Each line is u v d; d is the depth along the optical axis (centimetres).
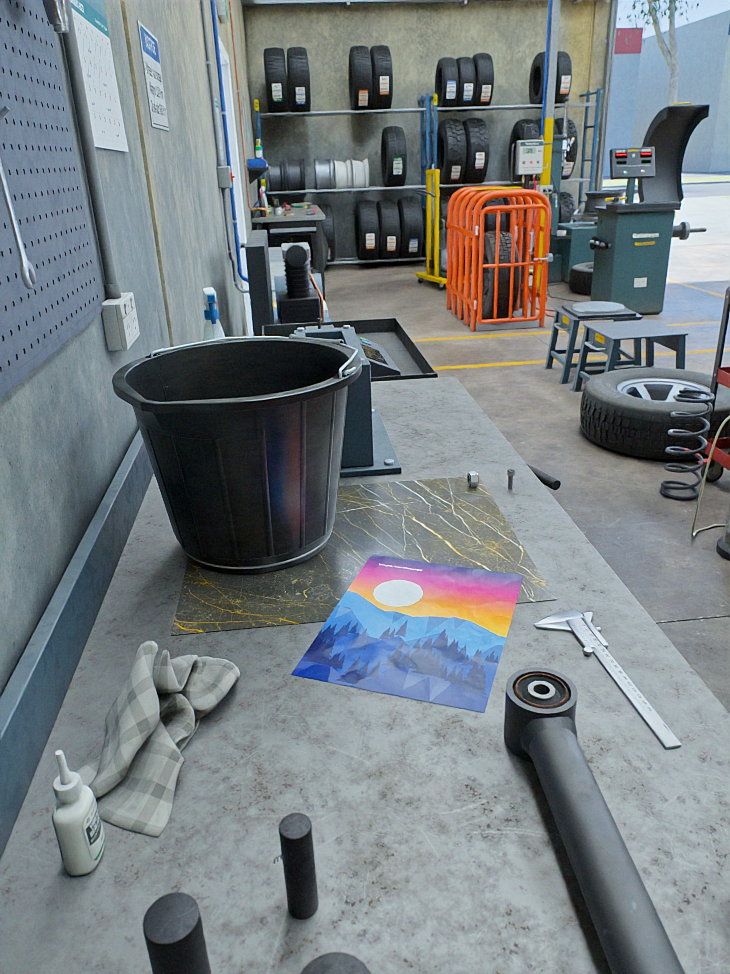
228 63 522.2
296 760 70.5
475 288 628.0
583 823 56.9
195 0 322.8
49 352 87.2
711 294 762.2
